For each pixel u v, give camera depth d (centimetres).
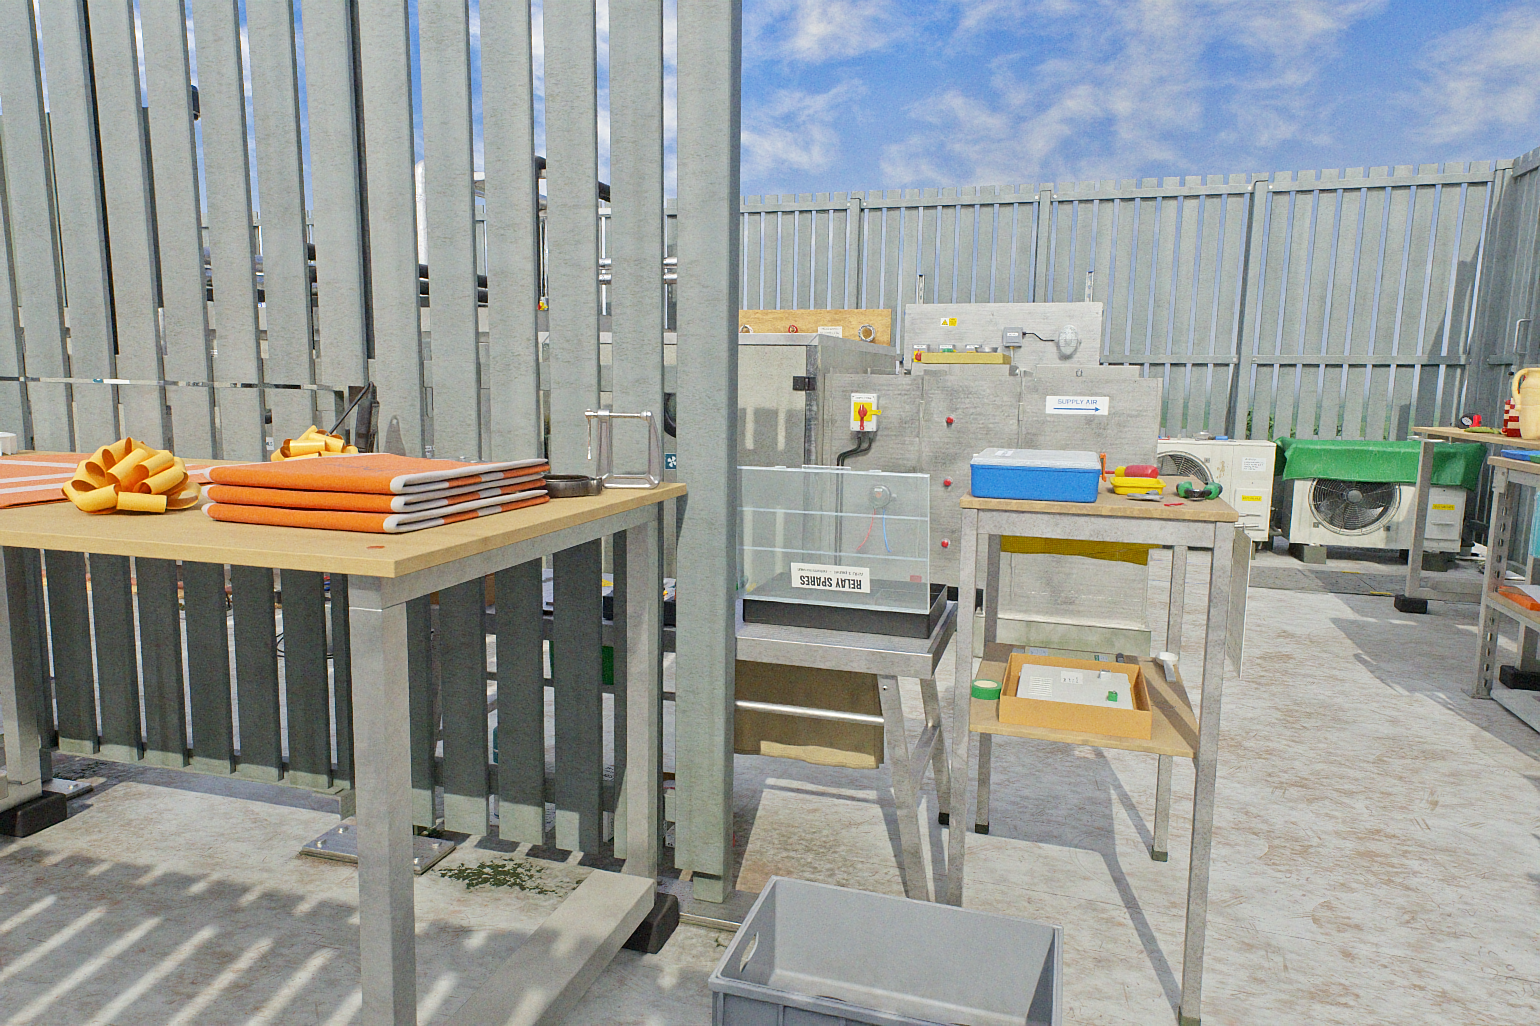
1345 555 581.2
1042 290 624.5
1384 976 169.9
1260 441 573.3
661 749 178.7
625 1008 156.6
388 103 177.6
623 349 170.4
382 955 106.6
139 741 215.2
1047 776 249.9
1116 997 161.8
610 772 214.6
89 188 199.1
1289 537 563.8
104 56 194.0
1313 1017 158.4
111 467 123.5
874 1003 157.0
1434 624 417.9
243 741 205.7
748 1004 135.2
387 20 175.6
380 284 182.8
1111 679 174.9
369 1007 108.0
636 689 168.3
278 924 179.3
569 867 200.3
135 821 219.3
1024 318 601.0
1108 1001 160.7
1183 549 198.2
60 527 112.8
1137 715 155.5
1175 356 612.7
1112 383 332.8
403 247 180.4
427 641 190.1
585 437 174.6
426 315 388.9
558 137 169.0
